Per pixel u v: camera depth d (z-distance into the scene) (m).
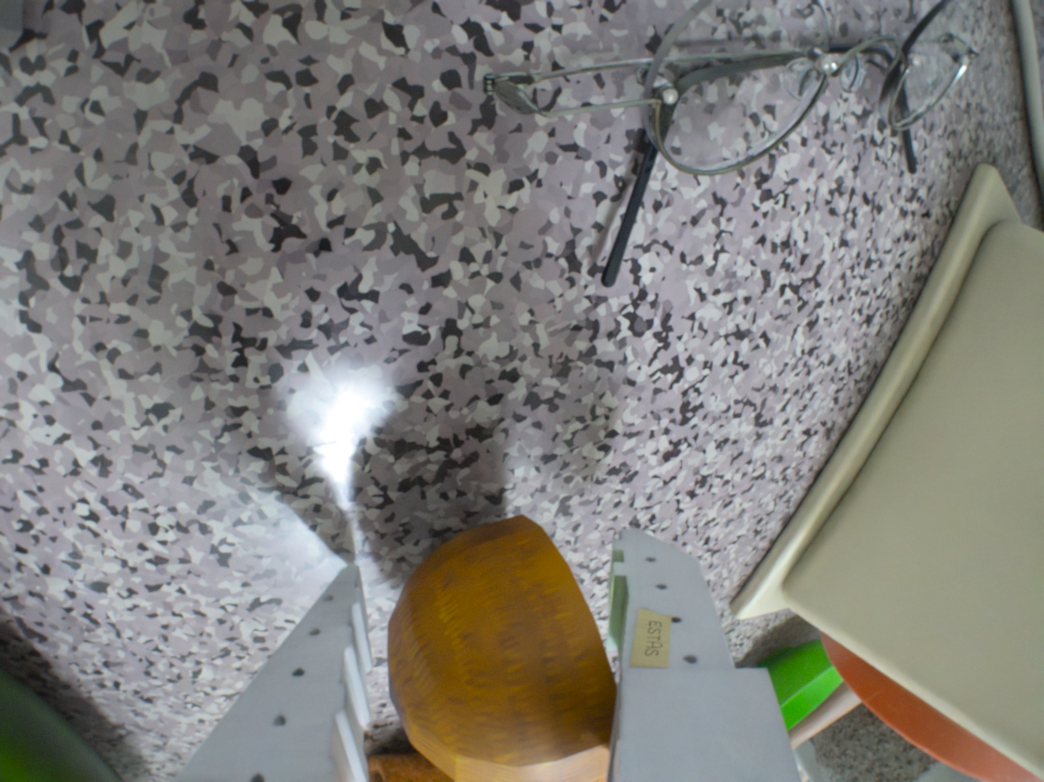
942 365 0.142
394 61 0.066
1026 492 0.113
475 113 0.074
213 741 0.054
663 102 0.066
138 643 0.097
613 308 0.102
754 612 0.190
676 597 0.085
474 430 0.103
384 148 0.072
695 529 0.153
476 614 0.081
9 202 0.053
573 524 0.129
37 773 0.068
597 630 0.080
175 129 0.059
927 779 0.409
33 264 0.058
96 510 0.079
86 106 0.053
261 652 0.112
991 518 0.121
